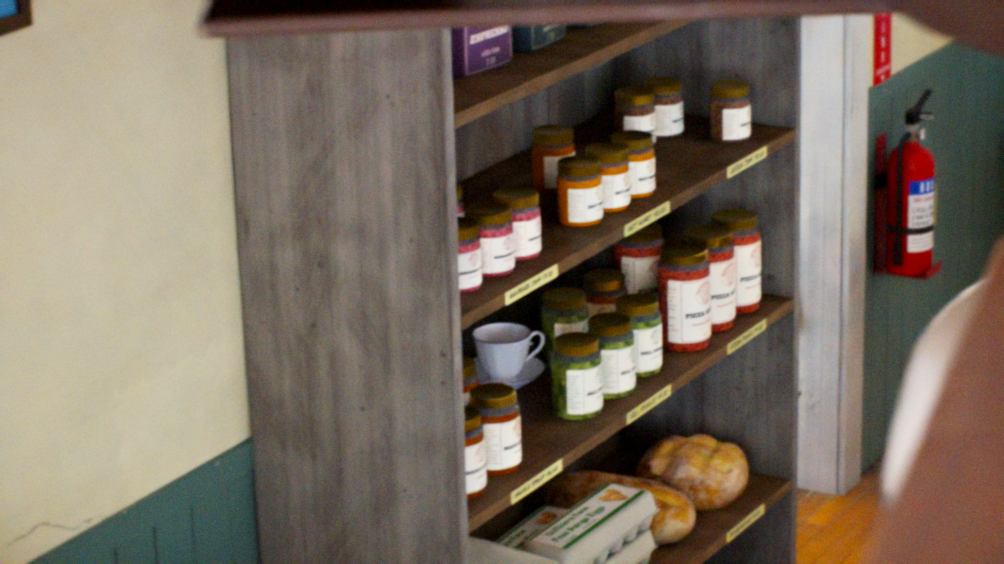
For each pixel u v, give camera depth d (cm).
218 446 387.7
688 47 464.1
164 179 366.6
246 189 379.6
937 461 31.6
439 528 379.4
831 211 577.9
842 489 598.9
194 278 376.3
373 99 362.3
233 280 384.6
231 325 385.9
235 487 393.0
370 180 366.9
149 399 371.4
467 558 380.7
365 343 376.3
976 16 52.2
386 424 378.8
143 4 356.4
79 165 350.0
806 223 582.3
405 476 379.8
